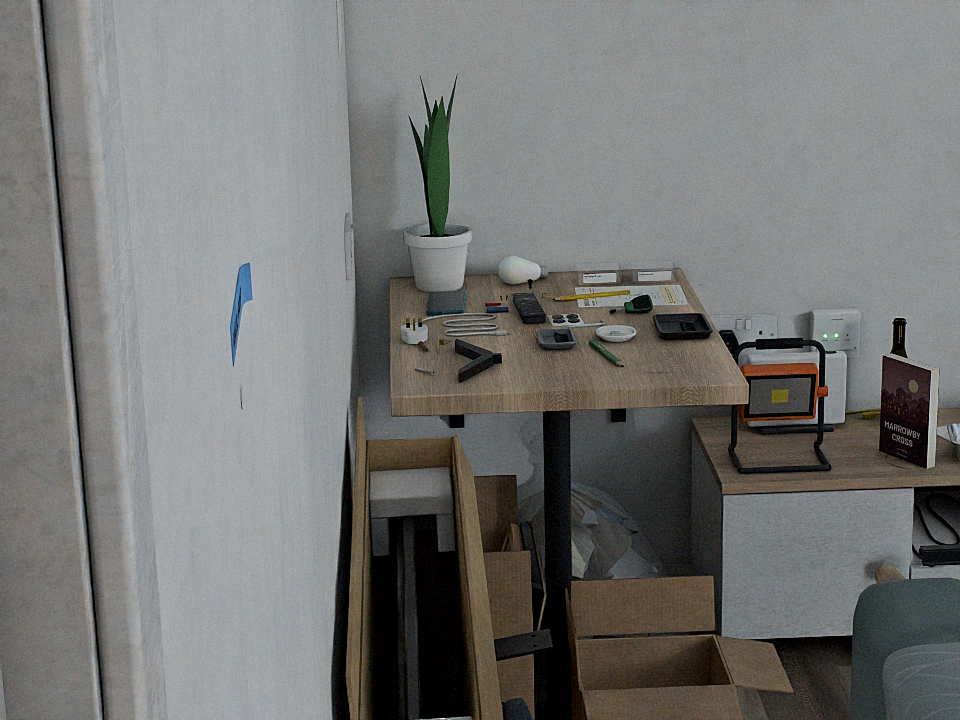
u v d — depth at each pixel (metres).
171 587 0.816
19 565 0.603
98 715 0.620
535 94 3.957
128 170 0.731
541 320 3.686
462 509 2.944
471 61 3.932
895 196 4.052
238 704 1.099
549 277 4.018
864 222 4.065
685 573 4.256
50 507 0.598
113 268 0.589
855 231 4.070
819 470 3.817
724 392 3.312
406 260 4.044
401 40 3.914
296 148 1.926
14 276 0.577
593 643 3.681
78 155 0.574
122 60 0.726
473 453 4.172
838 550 3.821
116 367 0.594
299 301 1.880
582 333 3.623
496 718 2.382
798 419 4.037
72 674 0.614
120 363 0.596
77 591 0.606
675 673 3.707
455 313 3.759
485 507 3.724
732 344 4.093
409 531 3.101
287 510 1.588
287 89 1.806
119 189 0.608
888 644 2.124
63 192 0.577
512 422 4.156
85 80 0.568
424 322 3.718
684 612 3.679
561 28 3.921
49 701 0.617
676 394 3.309
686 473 4.207
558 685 3.759
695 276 4.082
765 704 3.825
